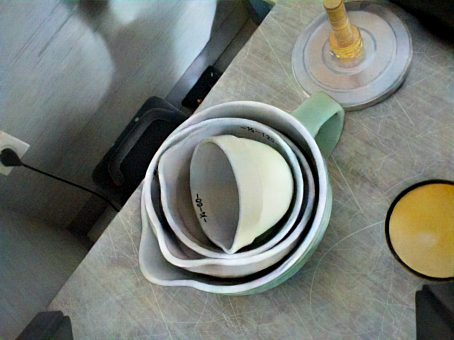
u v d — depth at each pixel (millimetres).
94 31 1160
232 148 263
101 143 1361
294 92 380
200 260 261
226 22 1478
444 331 112
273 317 333
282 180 271
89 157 1355
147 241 306
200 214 301
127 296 377
